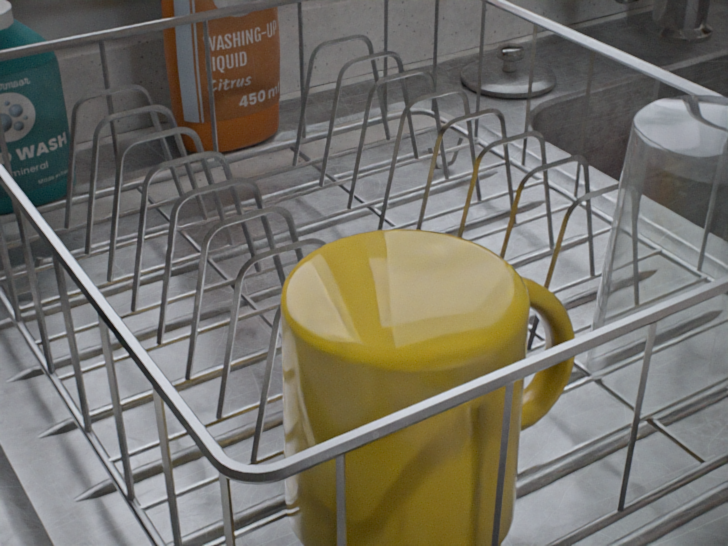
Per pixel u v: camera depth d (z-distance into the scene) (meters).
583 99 0.763
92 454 0.451
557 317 0.389
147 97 0.550
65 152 0.613
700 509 0.422
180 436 0.426
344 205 0.632
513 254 0.586
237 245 0.550
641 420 0.435
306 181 0.657
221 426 0.466
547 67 0.783
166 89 0.707
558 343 0.401
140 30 0.563
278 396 0.446
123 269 0.572
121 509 0.424
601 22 0.878
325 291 0.342
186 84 0.644
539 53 0.821
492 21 0.832
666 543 0.409
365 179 0.660
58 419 0.469
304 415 0.343
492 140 0.698
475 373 0.321
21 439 0.458
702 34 0.839
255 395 0.484
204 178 0.652
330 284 0.346
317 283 0.346
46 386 0.489
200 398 0.482
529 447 0.455
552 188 0.604
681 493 0.432
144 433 0.462
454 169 0.671
